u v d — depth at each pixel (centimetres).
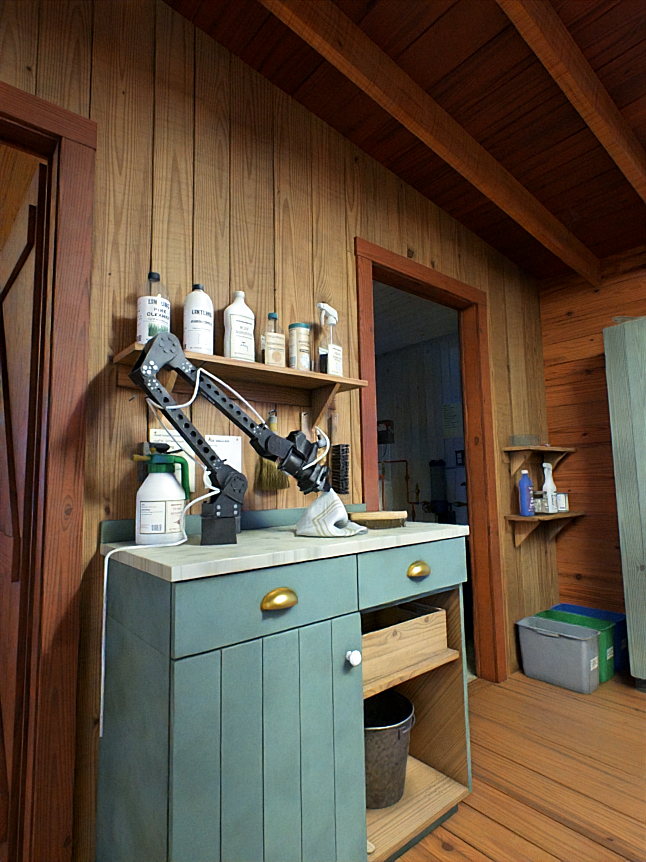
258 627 102.3
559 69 152.6
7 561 131.8
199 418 150.5
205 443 121.3
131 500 134.7
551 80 174.2
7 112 121.8
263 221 173.9
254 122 175.4
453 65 170.9
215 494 127.7
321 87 183.2
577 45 161.0
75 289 128.6
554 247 249.5
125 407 136.0
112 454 132.6
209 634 95.1
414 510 376.5
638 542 228.5
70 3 136.4
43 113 127.3
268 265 173.5
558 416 301.6
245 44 168.2
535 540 282.4
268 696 102.4
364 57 160.1
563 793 157.3
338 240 198.1
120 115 142.9
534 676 245.7
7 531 134.9
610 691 230.4
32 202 143.6
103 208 137.1
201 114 161.0
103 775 119.0
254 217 171.4
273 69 177.1
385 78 166.6
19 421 140.1
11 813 120.9
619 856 131.0
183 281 151.2
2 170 214.7
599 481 281.2
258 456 163.3
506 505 264.9
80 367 127.6
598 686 236.0
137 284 141.5
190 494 146.7
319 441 143.7
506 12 136.6
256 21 160.0
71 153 131.1
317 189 193.0
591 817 146.1
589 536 283.9
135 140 145.2
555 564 296.0
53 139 130.3
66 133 130.6
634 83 173.3
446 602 156.4
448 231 252.3
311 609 111.9
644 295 268.0
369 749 137.5
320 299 188.5
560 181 224.7
